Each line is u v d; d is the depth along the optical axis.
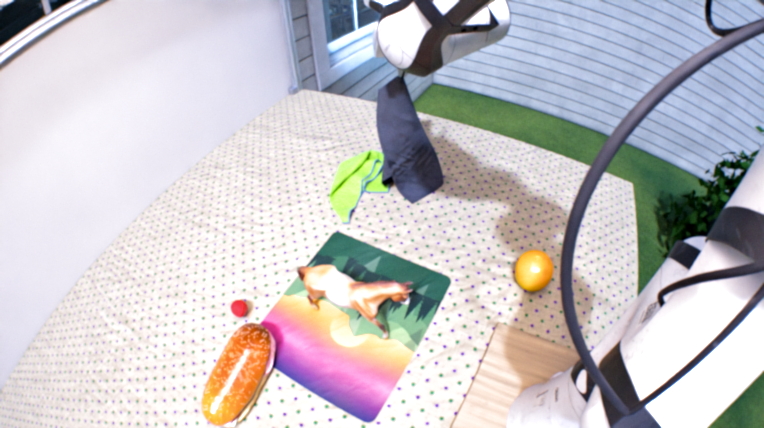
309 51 1.509
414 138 0.739
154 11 0.630
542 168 0.887
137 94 0.701
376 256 0.705
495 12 0.333
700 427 0.100
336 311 0.619
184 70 0.812
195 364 0.537
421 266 0.682
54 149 0.518
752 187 0.095
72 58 0.477
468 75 2.937
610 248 0.677
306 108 1.174
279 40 1.103
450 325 0.589
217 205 0.842
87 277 0.673
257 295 0.649
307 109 1.168
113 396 0.461
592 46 2.101
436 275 0.664
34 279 0.519
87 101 0.567
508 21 0.349
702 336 0.116
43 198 0.519
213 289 0.659
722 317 0.105
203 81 0.892
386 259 0.698
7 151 0.387
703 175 2.070
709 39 1.352
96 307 0.610
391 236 0.743
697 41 1.446
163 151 0.854
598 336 0.533
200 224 0.796
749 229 0.092
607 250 0.674
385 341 0.573
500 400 0.468
